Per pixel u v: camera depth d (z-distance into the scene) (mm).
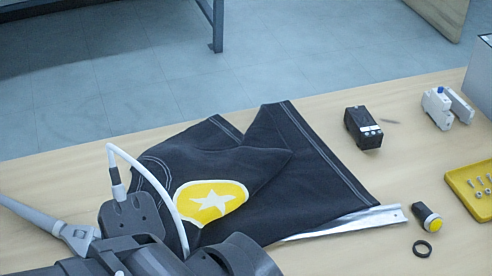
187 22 2916
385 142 972
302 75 2601
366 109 981
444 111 989
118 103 2394
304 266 772
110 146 454
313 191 872
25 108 2347
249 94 2476
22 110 2336
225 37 2818
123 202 461
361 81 2590
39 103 2375
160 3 3064
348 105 1044
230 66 2629
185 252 443
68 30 2832
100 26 2866
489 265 778
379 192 882
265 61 2672
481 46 1010
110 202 457
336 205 846
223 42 2782
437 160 943
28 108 2347
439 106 991
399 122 1014
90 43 2741
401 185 896
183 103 2410
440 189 892
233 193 830
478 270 771
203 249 419
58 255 762
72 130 2253
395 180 904
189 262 414
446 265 778
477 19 3142
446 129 996
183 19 2938
